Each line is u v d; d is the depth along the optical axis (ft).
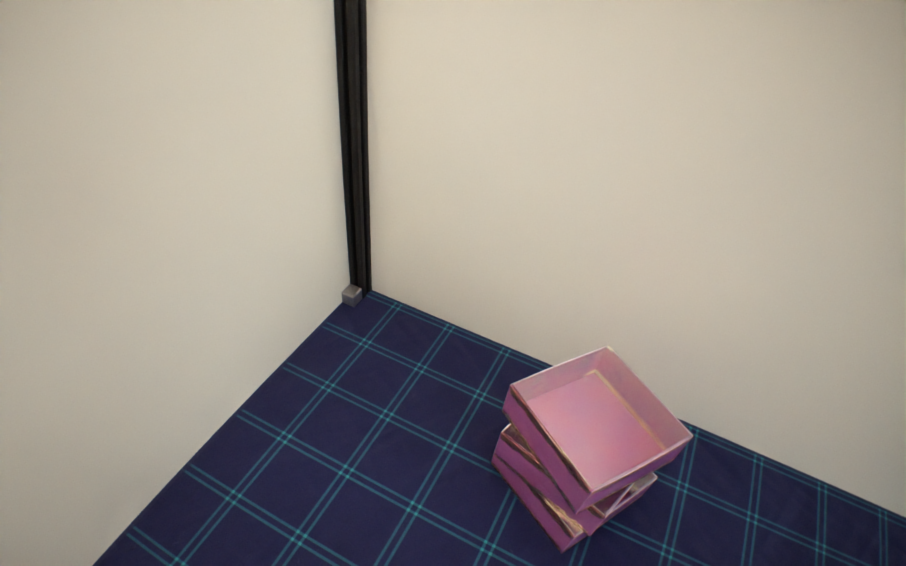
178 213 1.119
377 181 1.691
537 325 1.769
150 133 0.967
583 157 1.305
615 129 1.217
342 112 1.495
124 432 1.226
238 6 1.017
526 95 1.268
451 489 1.510
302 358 1.814
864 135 0.948
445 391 1.753
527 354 1.888
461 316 1.925
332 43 1.341
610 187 1.322
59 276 0.910
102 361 1.083
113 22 0.796
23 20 0.661
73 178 0.858
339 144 1.575
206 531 1.376
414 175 1.602
